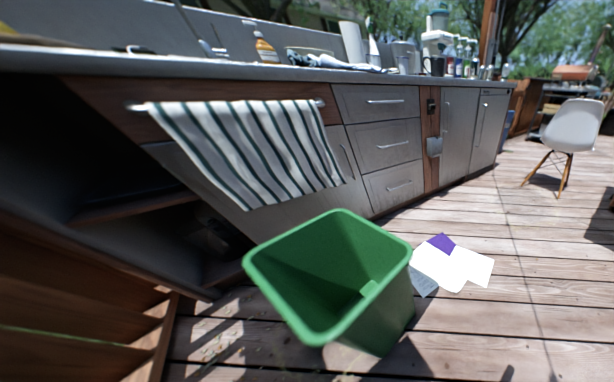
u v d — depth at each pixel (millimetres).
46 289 461
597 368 660
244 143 567
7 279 419
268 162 630
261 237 789
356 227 609
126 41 647
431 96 1030
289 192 721
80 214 503
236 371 616
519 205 1542
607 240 1223
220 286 829
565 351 699
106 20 609
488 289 898
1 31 389
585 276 982
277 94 604
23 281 441
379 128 909
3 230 495
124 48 601
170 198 583
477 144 1626
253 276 387
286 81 604
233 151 552
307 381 602
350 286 794
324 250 613
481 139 1630
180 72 456
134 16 635
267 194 669
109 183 605
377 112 862
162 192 593
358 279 824
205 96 508
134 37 653
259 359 644
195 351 656
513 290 899
